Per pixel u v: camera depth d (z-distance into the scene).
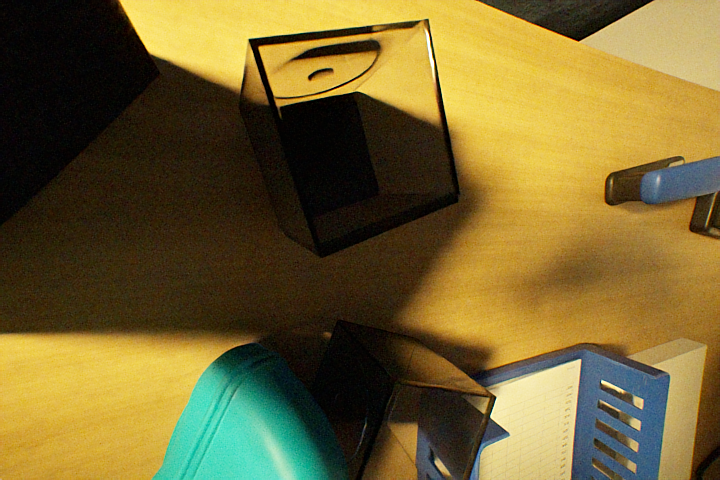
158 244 0.154
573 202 0.299
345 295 0.204
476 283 0.256
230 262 0.170
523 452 0.304
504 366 0.281
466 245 0.245
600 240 0.329
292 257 0.185
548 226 0.288
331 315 0.201
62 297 0.141
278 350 0.189
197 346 0.168
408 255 0.221
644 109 0.327
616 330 0.369
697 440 0.512
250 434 0.126
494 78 0.234
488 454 0.280
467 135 0.230
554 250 0.297
